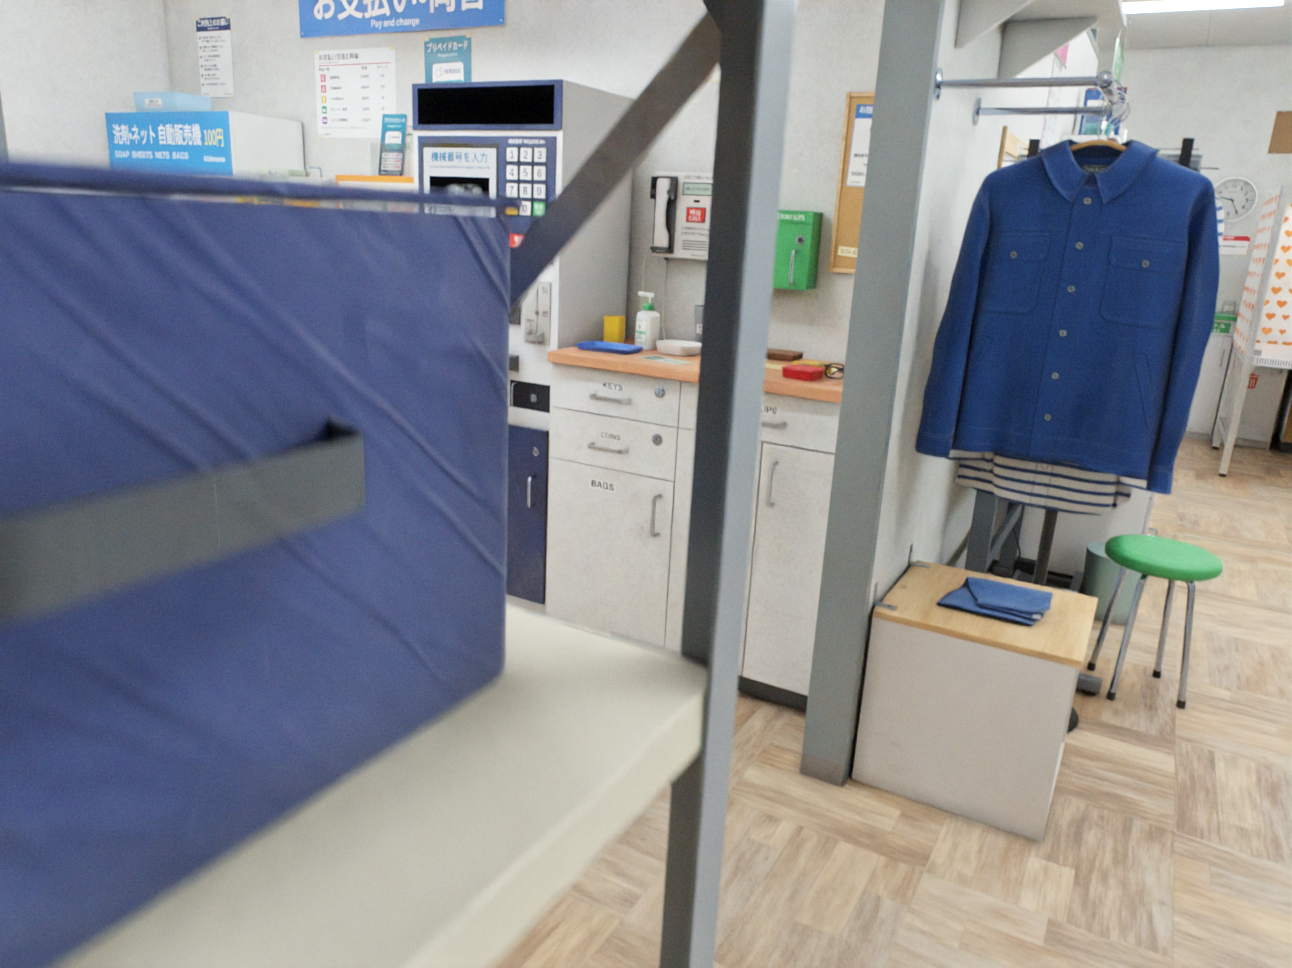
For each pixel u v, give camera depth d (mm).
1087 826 2081
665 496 2514
